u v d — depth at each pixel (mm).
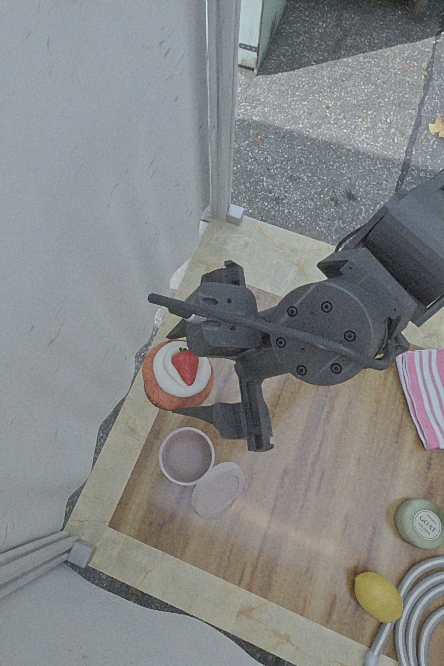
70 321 438
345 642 614
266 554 649
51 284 378
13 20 246
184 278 803
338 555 649
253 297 299
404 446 702
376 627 620
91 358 527
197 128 629
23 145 297
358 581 609
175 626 570
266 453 698
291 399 727
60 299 403
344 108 1954
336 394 730
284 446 701
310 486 681
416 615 613
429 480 685
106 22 326
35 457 476
